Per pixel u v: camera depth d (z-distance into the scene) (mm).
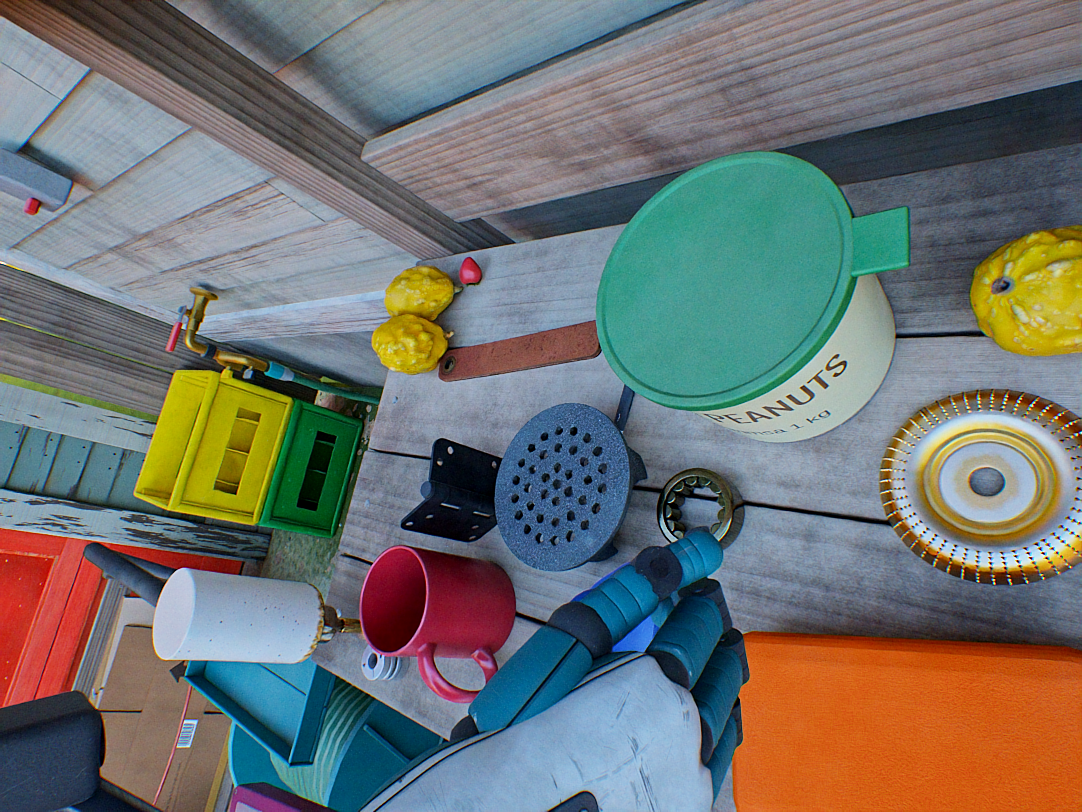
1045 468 343
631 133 532
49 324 1863
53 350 1871
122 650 1947
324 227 1069
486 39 566
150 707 1993
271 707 1025
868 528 396
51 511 1961
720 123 496
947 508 369
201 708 2082
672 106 490
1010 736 289
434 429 689
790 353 333
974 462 366
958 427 372
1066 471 335
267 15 599
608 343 412
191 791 2062
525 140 575
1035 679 289
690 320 379
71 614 2124
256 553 2418
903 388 406
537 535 504
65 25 500
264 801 661
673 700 195
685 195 408
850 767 324
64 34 512
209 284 1542
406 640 540
